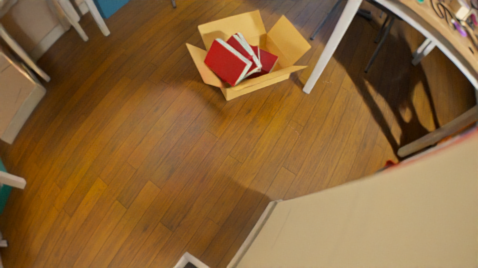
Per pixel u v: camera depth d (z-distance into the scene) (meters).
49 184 0.917
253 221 0.883
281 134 1.022
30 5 0.911
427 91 1.152
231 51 0.854
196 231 0.867
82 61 1.210
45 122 1.050
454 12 0.411
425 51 1.056
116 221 0.871
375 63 1.209
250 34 1.097
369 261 0.152
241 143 1.006
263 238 0.640
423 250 0.099
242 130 1.029
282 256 0.379
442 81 1.203
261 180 0.946
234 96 1.075
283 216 0.587
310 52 1.214
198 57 0.958
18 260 0.736
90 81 1.145
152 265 0.808
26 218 0.838
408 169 0.172
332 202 0.325
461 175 0.094
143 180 0.941
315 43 1.244
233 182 0.943
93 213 0.878
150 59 1.189
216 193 0.926
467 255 0.057
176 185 0.936
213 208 0.903
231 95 1.053
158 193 0.922
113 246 0.829
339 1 0.919
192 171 0.959
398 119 1.062
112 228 0.859
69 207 0.881
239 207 0.905
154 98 1.092
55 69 1.201
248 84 0.895
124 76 1.149
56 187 0.914
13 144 0.996
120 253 0.820
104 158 0.975
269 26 1.289
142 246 0.837
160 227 0.869
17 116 0.972
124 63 1.185
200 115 1.056
